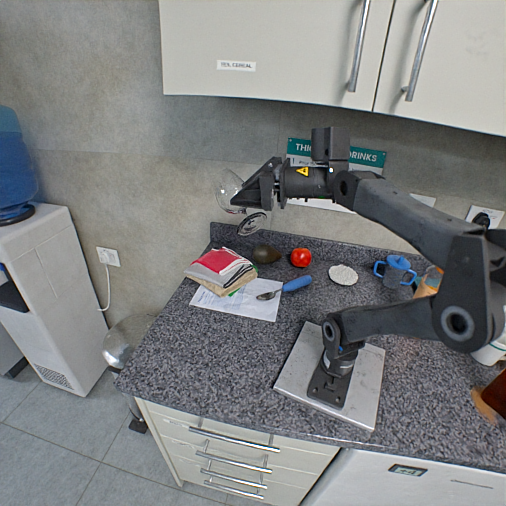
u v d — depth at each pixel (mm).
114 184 972
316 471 622
